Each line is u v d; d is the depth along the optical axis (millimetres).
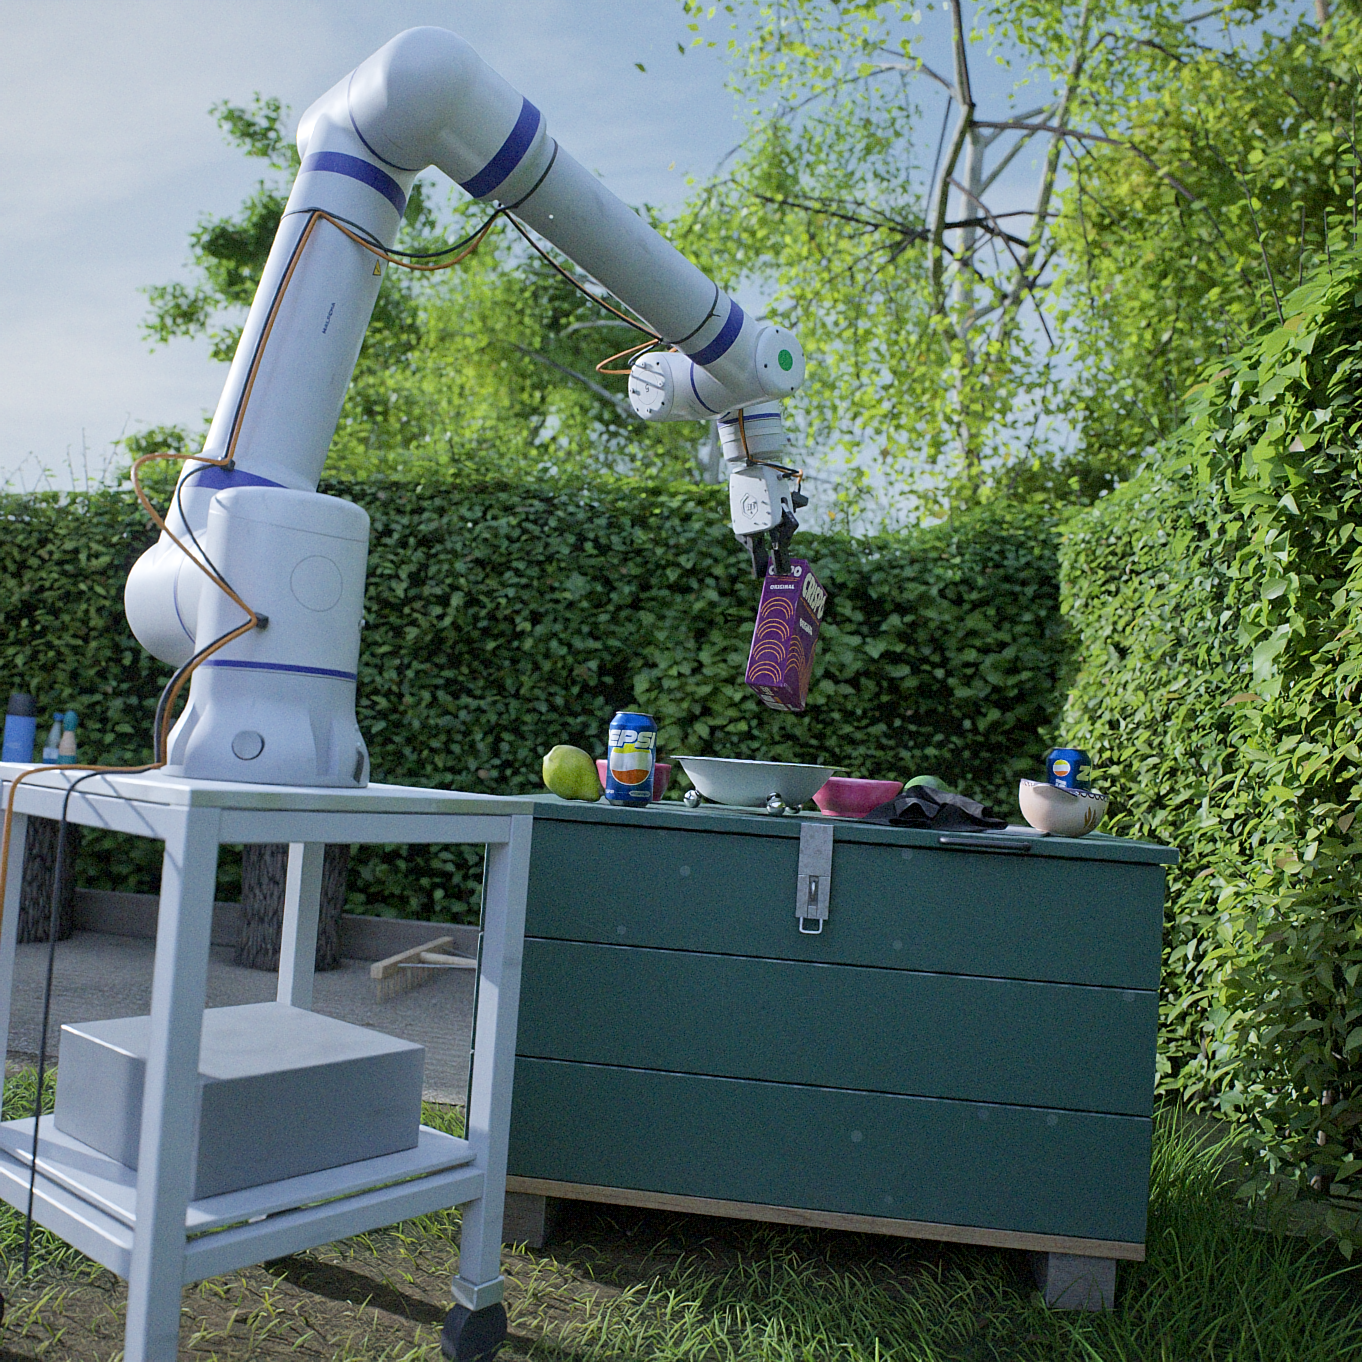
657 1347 1289
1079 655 3313
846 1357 1294
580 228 1489
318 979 3178
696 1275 1485
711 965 1524
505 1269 1462
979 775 3873
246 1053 1142
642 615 3822
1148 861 1457
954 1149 1470
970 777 3744
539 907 1556
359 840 1089
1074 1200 1448
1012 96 6933
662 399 1769
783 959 1523
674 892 1536
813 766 1572
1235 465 2317
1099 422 6154
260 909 3268
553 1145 1531
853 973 1501
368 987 3123
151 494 4335
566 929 1550
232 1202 1033
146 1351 931
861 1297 1409
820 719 3904
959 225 6857
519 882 1243
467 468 4028
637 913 1540
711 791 1630
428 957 3175
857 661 3745
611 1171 1520
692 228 6821
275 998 2901
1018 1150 1460
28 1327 1207
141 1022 1230
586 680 3930
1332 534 1838
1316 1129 1614
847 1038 1496
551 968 1549
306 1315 1300
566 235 1495
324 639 1184
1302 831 2171
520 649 3978
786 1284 1476
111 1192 1031
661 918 1536
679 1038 1522
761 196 7377
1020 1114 1463
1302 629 1851
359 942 3528
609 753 1610
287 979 1440
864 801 1783
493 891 1242
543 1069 1540
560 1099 1534
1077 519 3490
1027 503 5822
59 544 4051
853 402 6211
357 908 3884
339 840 1072
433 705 3891
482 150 1385
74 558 4105
